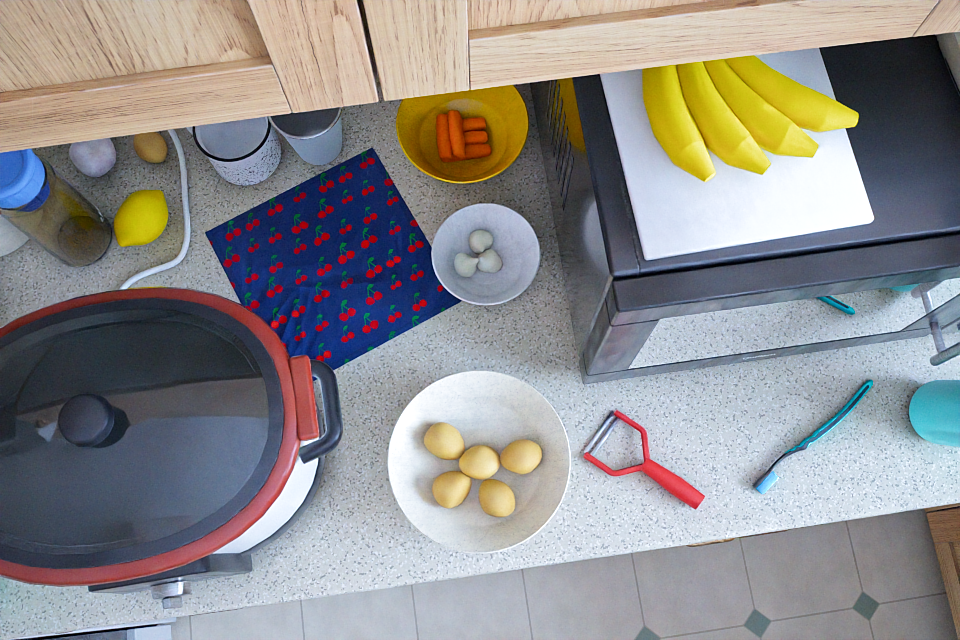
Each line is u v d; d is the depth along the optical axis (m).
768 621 1.828
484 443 1.008
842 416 1.015
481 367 1.045
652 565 1.860
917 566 1.855
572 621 1.831
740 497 1.002
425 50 0.570
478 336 1.055
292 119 1.091
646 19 0.572
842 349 1.048
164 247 1.088
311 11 0.517
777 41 0.617
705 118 0.749
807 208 0.764
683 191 0.769
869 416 1.026
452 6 0.531
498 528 0.966
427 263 1.079
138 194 1.052
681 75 0.763
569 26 0.570
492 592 1.848
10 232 1.053
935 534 1.757
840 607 1.834
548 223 1.094
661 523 0.995
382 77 0.593
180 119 0.607
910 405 1.009
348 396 1.036
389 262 1.080
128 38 0.528
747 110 0.751
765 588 1.846
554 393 1.036
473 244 1.052
